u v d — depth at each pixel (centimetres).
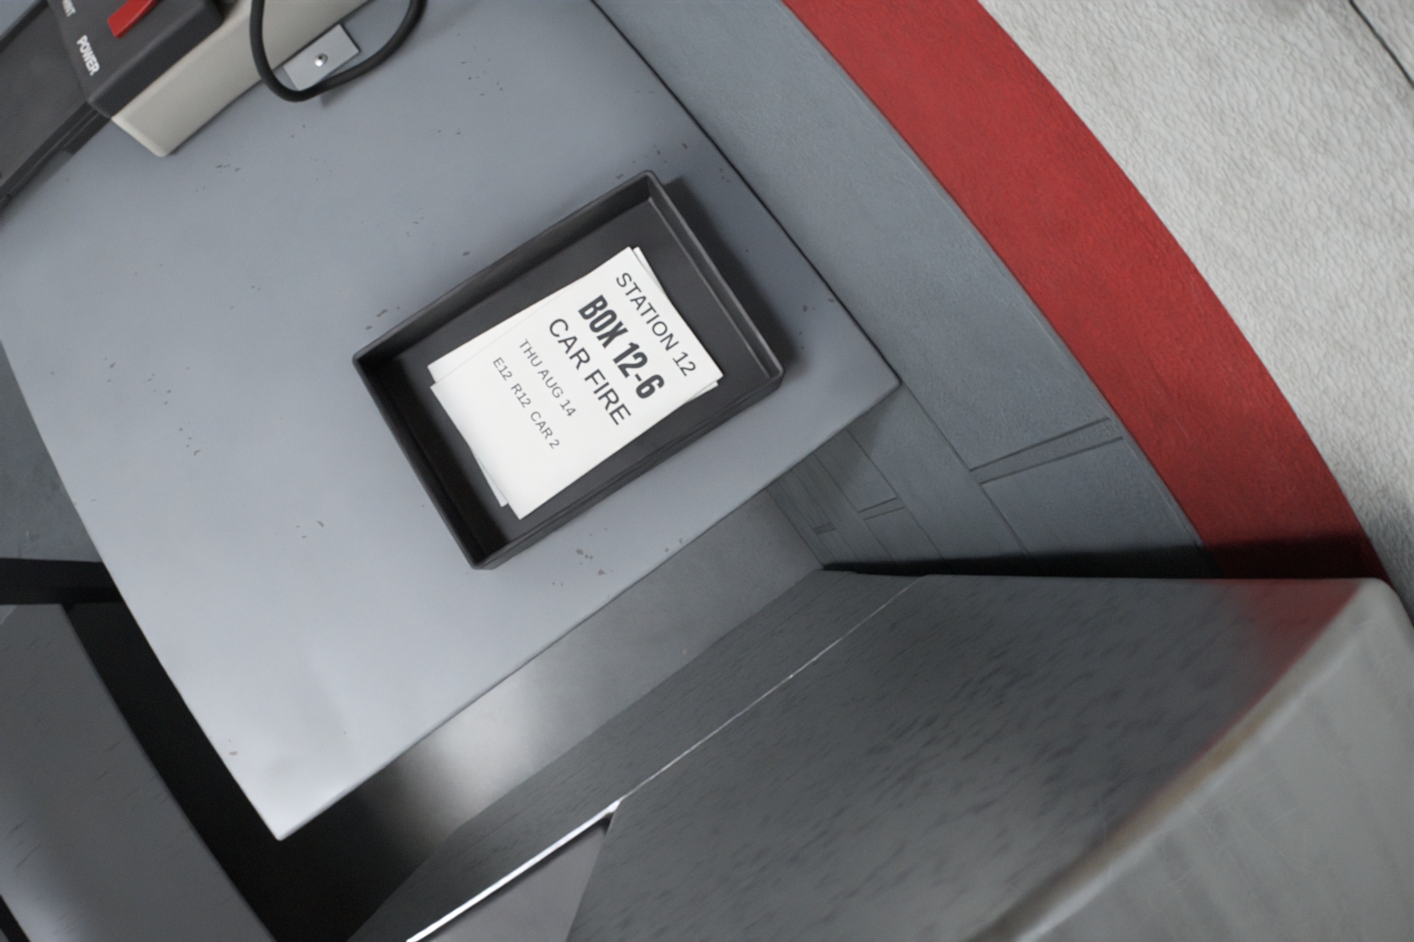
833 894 25.8
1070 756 23.5
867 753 36.9
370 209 54.0
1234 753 18.4
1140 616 29.1
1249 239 20.5
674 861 40.8
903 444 62.1
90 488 52.6
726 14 39.7
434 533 52.5
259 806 51.1
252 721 51.6
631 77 54.7
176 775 150.5
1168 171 21.7
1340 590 19.8
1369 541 22.7
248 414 53.0
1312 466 23.5
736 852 36.1
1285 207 18.6
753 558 154.1
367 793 150.7
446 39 54.9
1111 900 18.0
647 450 52.6
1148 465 33.0
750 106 45.3
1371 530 22.4
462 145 54.3
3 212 54.1
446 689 51.8
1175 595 28.4
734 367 53.0
